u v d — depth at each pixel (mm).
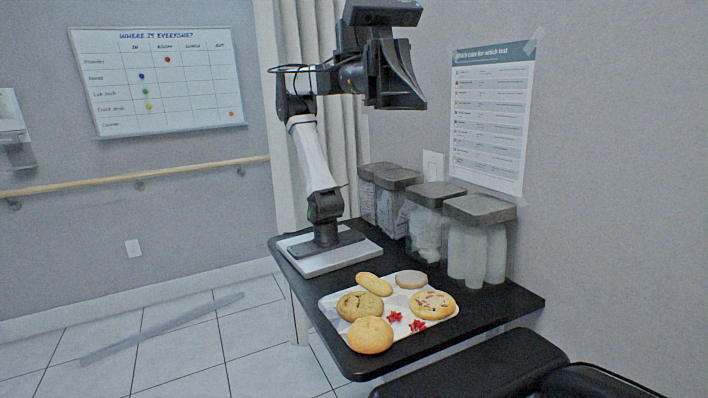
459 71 788
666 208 487
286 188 1285
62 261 2167
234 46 2225
